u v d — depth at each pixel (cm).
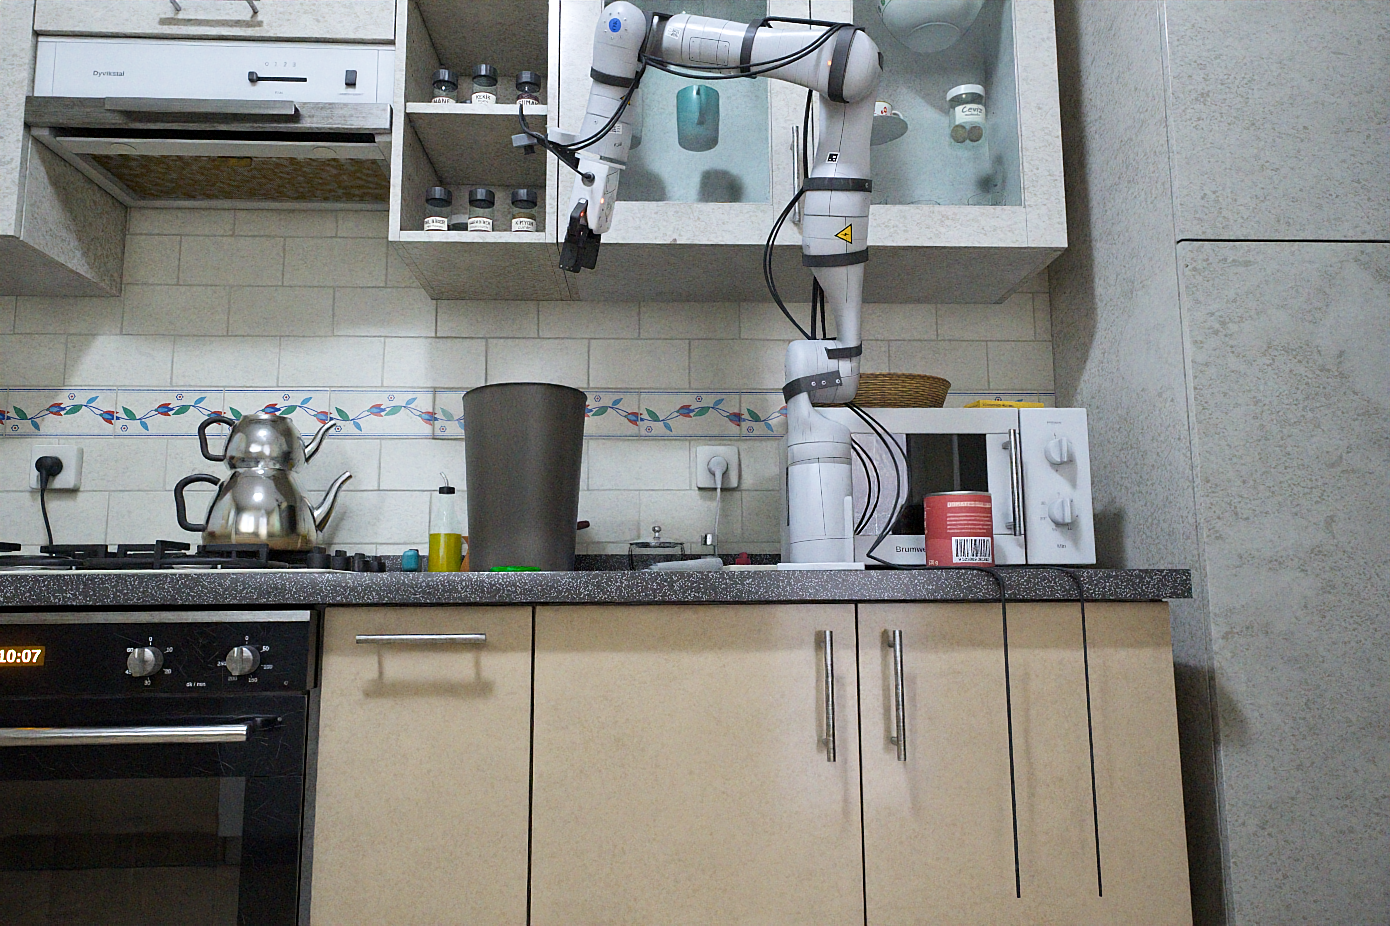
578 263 144.6
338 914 127.5
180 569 133.8
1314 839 142.4
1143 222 165.7
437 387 196.2
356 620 132.7
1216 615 146.3
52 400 192.3
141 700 126.0
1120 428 173.6
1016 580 133.5
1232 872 141.3
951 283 190.1
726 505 195.5
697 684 133.6
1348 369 152.5
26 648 126.2
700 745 132.5
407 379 196.1
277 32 169.9
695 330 200.1
